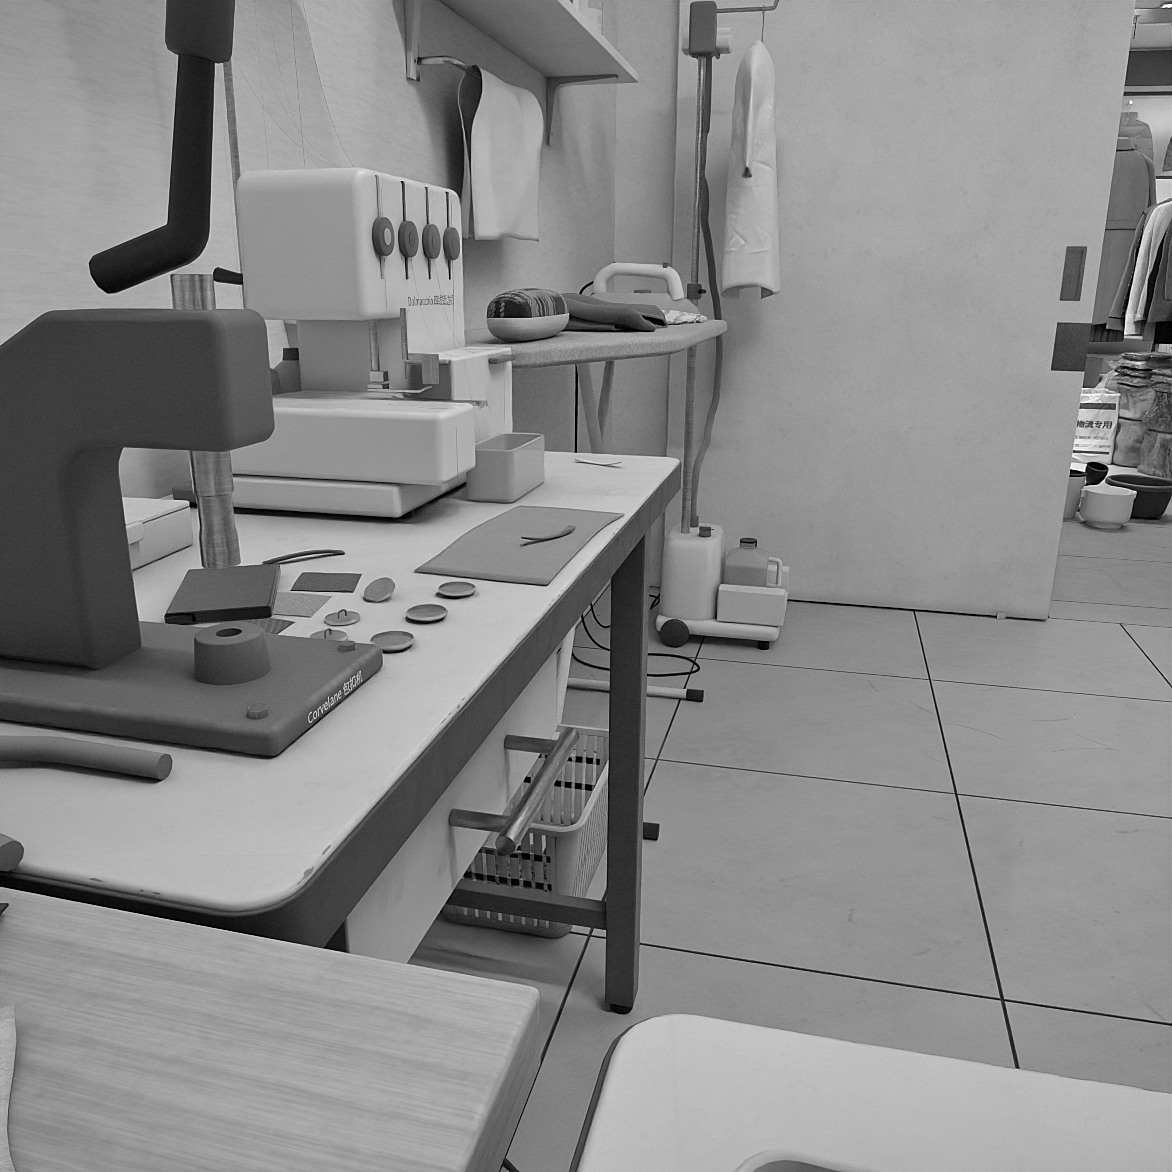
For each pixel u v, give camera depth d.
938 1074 0.251
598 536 0.788
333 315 0.834
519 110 1.728
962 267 2.671
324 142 1.256
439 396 0.995
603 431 2.012
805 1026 1.304
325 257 0.819
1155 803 1.872
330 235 0.812
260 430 0.437
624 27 2.743
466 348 1.026
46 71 0.807
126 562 0.488
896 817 1.824
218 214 1.053
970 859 1.694
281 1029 0.265
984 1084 0.247
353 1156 0.226
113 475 0.474
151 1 0.921
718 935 1.489
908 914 1.540
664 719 2.232
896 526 2.917
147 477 0.977
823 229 2.729
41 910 0.313
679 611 2.673
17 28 0.773
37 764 0.409
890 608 3.010
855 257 2.730
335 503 0.828
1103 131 2.496
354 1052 0.257
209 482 0.438
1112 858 1.690
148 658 0.489
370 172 0.815
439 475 0.798
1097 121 2.493
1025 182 2.574
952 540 2.890
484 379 0.971
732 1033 0.265
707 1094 0.244
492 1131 0.244
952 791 1.918
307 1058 0.255
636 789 1.213
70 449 0.437
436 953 1.444
